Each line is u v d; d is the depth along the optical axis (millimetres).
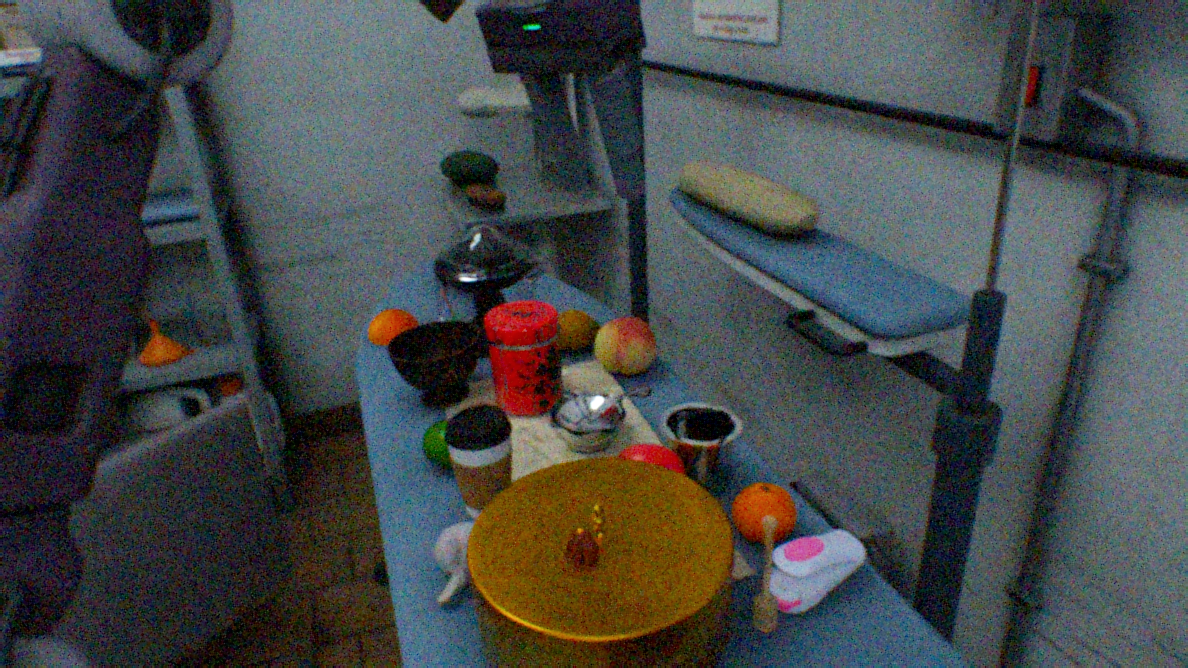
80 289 346
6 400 332
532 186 2183
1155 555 773
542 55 531
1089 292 766
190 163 1886
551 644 536
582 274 2482
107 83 345
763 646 619
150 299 2368
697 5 1433
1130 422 771
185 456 1385
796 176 1242
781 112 1248
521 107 1902
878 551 1171
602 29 490
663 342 1927
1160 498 756
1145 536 779
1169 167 652
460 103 2164
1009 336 895
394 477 864
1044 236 825
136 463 1319
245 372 2126
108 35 332
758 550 721
